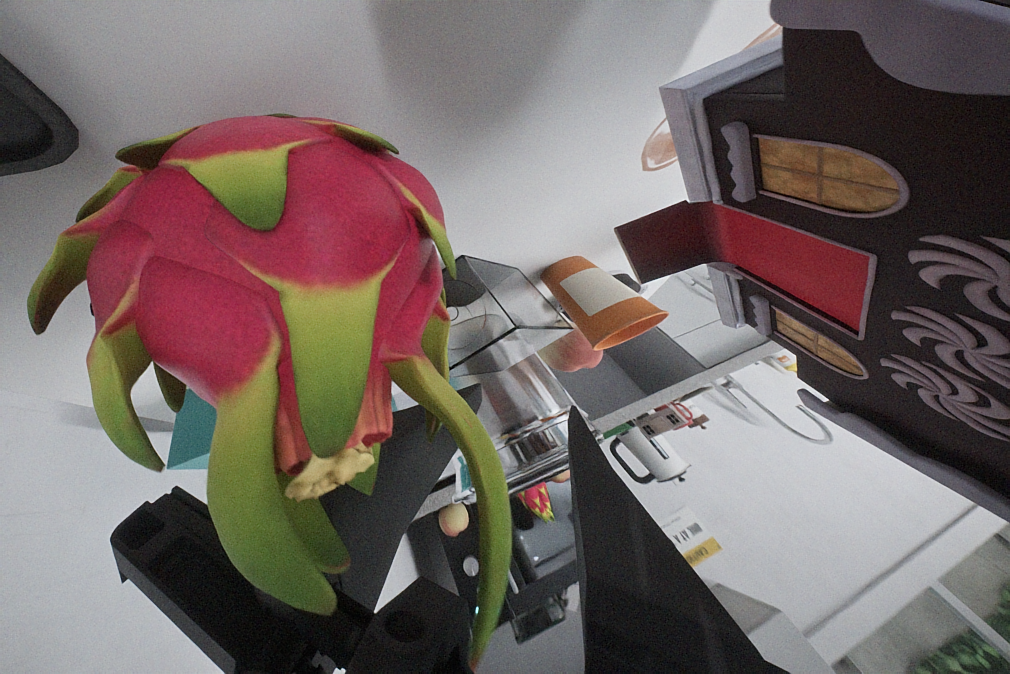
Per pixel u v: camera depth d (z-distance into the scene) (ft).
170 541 0.274
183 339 0.173
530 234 0.849
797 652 2.721
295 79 0.386
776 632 2.806
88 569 0.690
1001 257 0.183
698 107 0.293
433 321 0.284
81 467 0.757
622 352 5.369
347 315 0.173
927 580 3.549
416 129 0.494
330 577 0.245
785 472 4.372
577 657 3.305
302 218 0.192
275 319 0.186
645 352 4.833
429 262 0.279
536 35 0.446
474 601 2.804
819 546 3.818
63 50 0.301
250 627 0.227
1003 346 0.209
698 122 0.303
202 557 0.272
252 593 0.243
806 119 0.225
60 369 0.626
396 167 0.282
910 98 0.173
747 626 2.891
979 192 0.173
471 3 0.389
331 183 0.213
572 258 1.033
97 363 0.166
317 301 0.175
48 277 0.216
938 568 3.612
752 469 4.417
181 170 0.223
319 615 0.200
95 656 0.643
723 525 4.003
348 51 0.383
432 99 0.465
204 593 0.248
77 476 0.742
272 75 0.375
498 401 0.928
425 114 0.480
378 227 0.216
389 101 0.446
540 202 0.754
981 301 0.203
